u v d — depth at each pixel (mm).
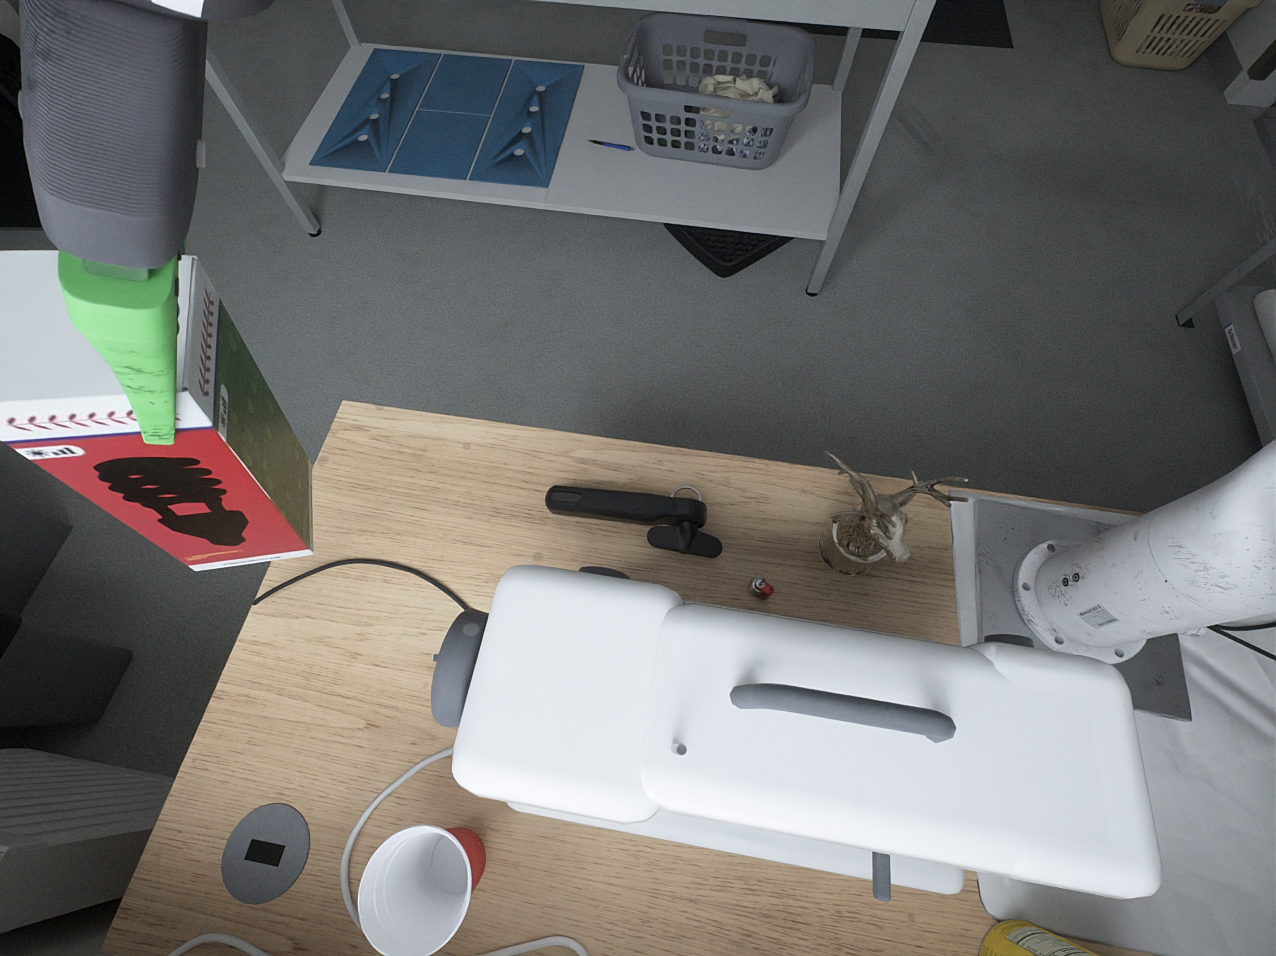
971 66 2212
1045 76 2182
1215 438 1524
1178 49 2111
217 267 1811
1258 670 570
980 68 2207
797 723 298
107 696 1261
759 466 671
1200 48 2098
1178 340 1659
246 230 1878
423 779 537
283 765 543
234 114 1502
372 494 660
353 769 541
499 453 681
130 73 106
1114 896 278
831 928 487
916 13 1068
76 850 575
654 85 1748
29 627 1070
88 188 105
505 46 2294
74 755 1227
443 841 515
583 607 334
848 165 1983
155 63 108
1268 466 367
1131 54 2159
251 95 2176
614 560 624
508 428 695
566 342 1675
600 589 341
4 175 1689
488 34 2330
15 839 535
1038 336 1669
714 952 481
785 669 309
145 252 115
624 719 309
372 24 2368
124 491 249
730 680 307
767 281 1766
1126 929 484
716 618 324
